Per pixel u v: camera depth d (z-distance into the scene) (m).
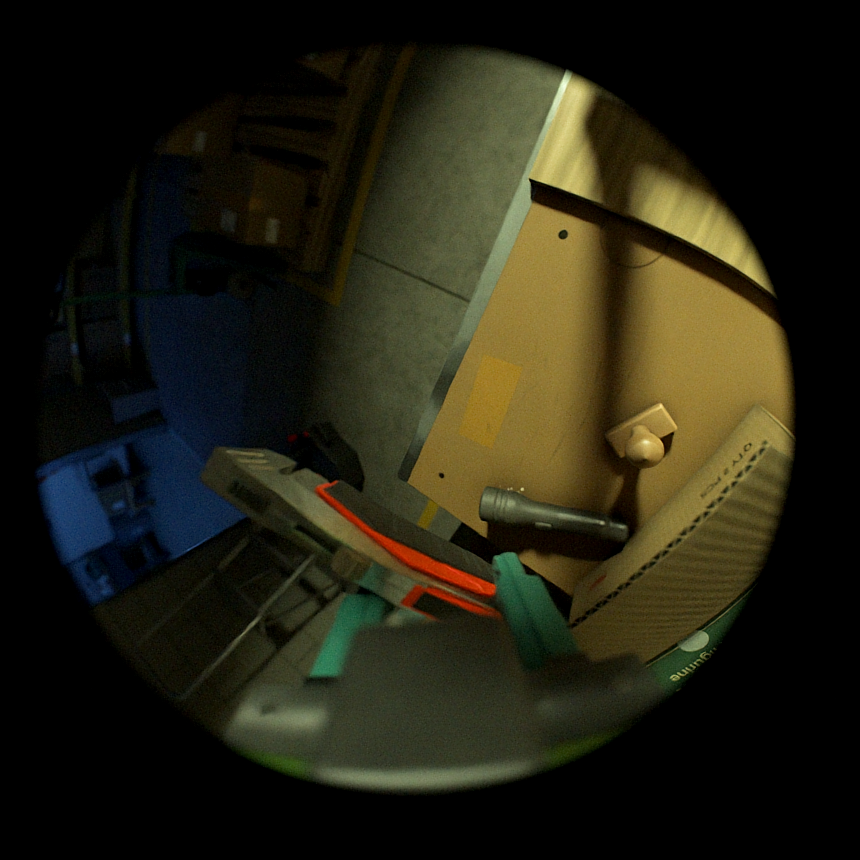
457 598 0.136
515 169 1.043
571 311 0.324
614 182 0.260
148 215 2.247
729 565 0.133
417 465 0.482
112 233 2.373
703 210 0.231
